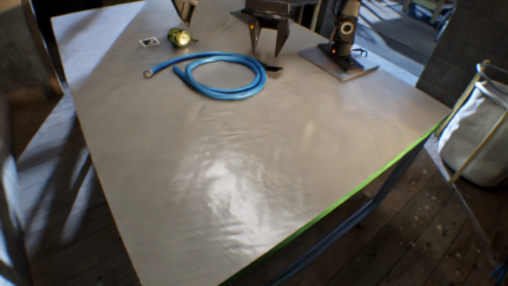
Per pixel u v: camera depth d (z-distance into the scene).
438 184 1.457
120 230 0.398
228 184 0.481
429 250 1.151
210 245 0.395
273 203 0.459
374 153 0.575
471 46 1.610
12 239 0.893
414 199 1.365
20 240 0.963
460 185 1.464
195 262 0.375
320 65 0.842
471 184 1.477
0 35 1.305
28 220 1.080
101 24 0.976
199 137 0.564
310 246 1.136
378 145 0.596
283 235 0.418
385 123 0.660
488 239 1.200
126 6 1.145
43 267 0.947
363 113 0.682
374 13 3.881
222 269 0.371
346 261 1.096
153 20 1.032
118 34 0.914
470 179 1.442
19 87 1.549
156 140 0.546
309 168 0.526
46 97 1.703
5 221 0.899
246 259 0.385
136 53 0.816
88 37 0.885
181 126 0.584
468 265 1.097
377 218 1.264
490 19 1.446
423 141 0.816
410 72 2.498
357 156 0.563
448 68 1.793
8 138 1.310
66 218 1.115
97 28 0.946
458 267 1.090
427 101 0.764
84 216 1.134
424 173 1.513
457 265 1.098
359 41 2.941
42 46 1.496
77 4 2.575
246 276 1.022
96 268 0.979
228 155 0.533
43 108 1.643
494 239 1.200
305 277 1.036
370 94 0.756
